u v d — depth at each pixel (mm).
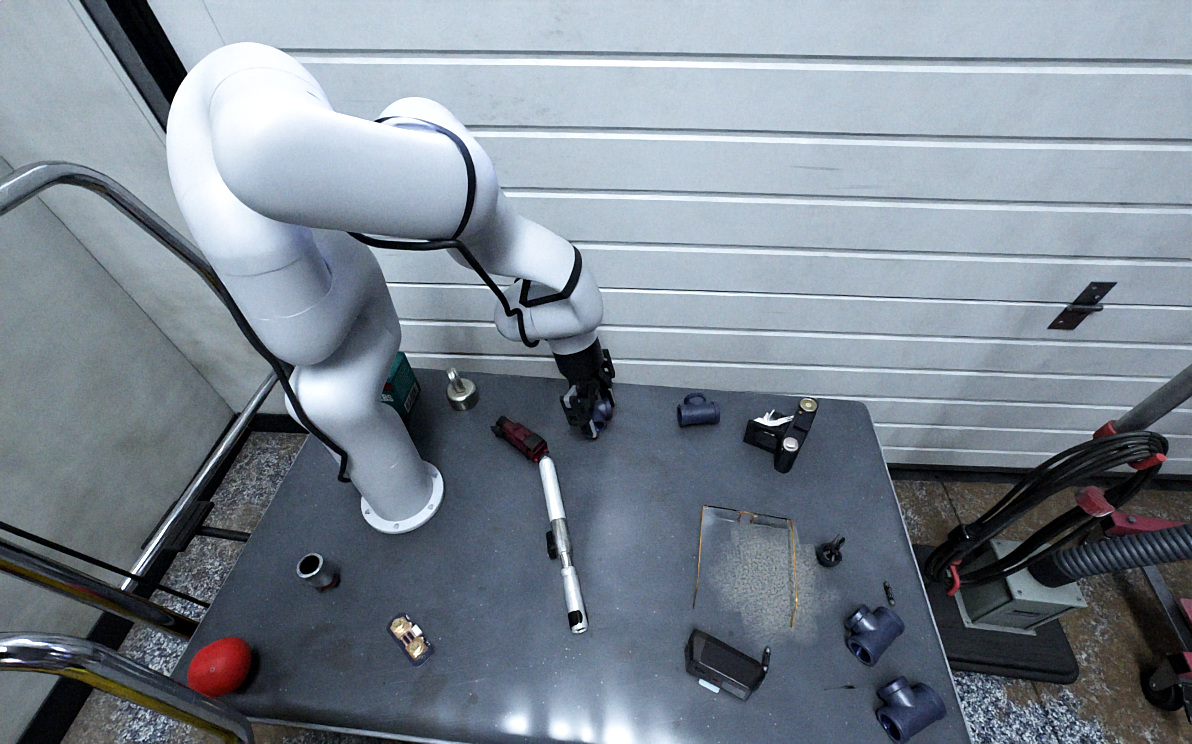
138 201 657
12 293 912
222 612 680
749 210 846
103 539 1088
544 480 789
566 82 710
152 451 1194
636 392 935
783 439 787
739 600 692
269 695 618
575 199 846
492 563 725
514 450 851
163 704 391
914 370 1121
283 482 814
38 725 973
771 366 1132
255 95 312
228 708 455
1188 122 712
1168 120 711
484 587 703
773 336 1060
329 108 358
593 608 685
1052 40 646
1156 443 635
